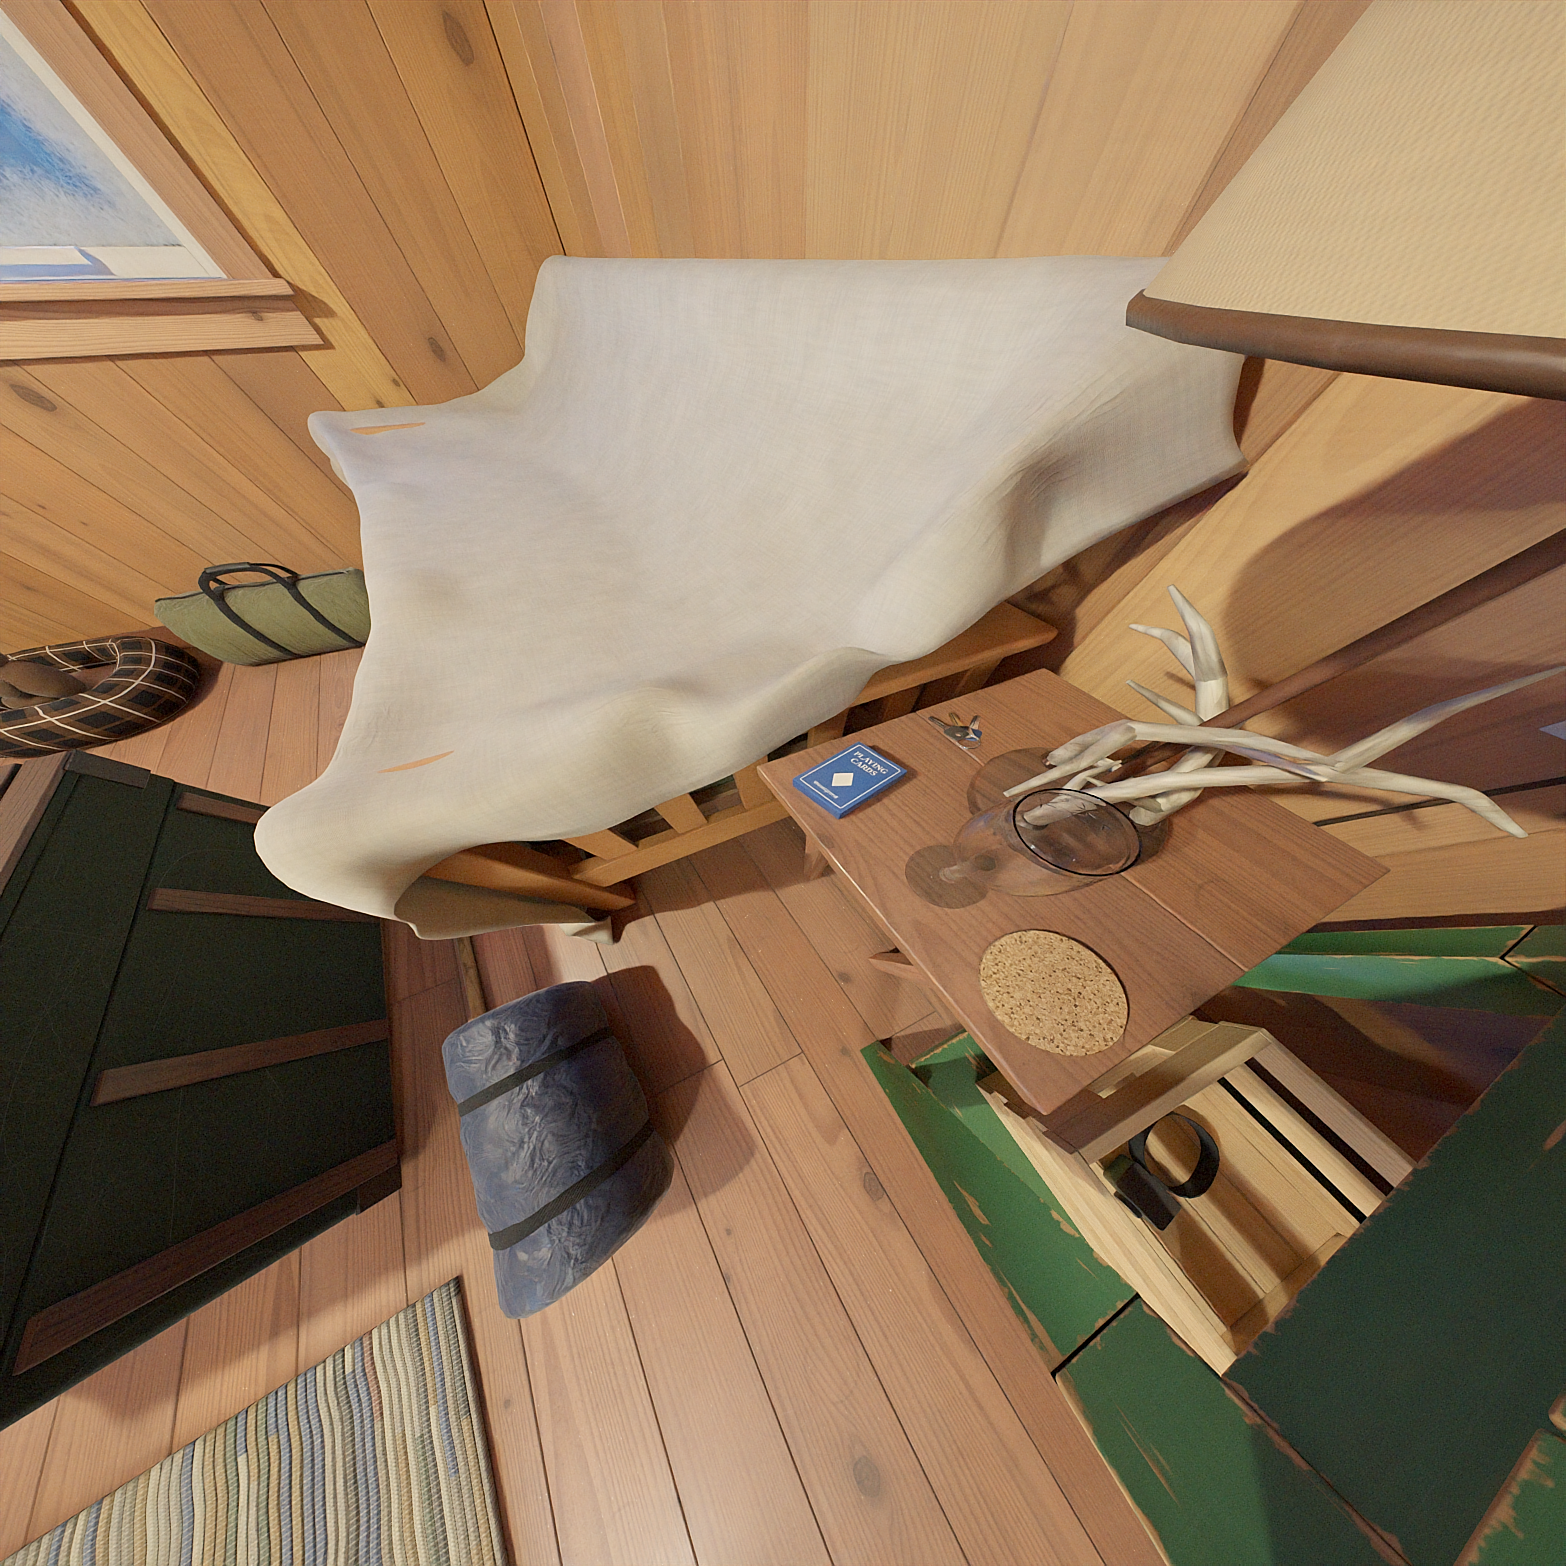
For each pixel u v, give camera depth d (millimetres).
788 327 466
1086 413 273
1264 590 339
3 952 406
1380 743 189
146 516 1125
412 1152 620
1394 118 59
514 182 922
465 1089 521
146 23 672
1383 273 59
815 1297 533
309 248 892
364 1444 465
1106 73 270
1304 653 340
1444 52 56
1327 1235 435
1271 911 302
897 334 373
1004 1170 287
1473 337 53
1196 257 86
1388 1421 126
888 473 413
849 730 792
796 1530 436
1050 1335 181
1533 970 258
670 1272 546
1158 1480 131
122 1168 394
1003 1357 503
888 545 410
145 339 898
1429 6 59
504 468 963
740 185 531
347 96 778
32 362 876
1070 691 455
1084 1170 338
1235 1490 123
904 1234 567
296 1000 606
